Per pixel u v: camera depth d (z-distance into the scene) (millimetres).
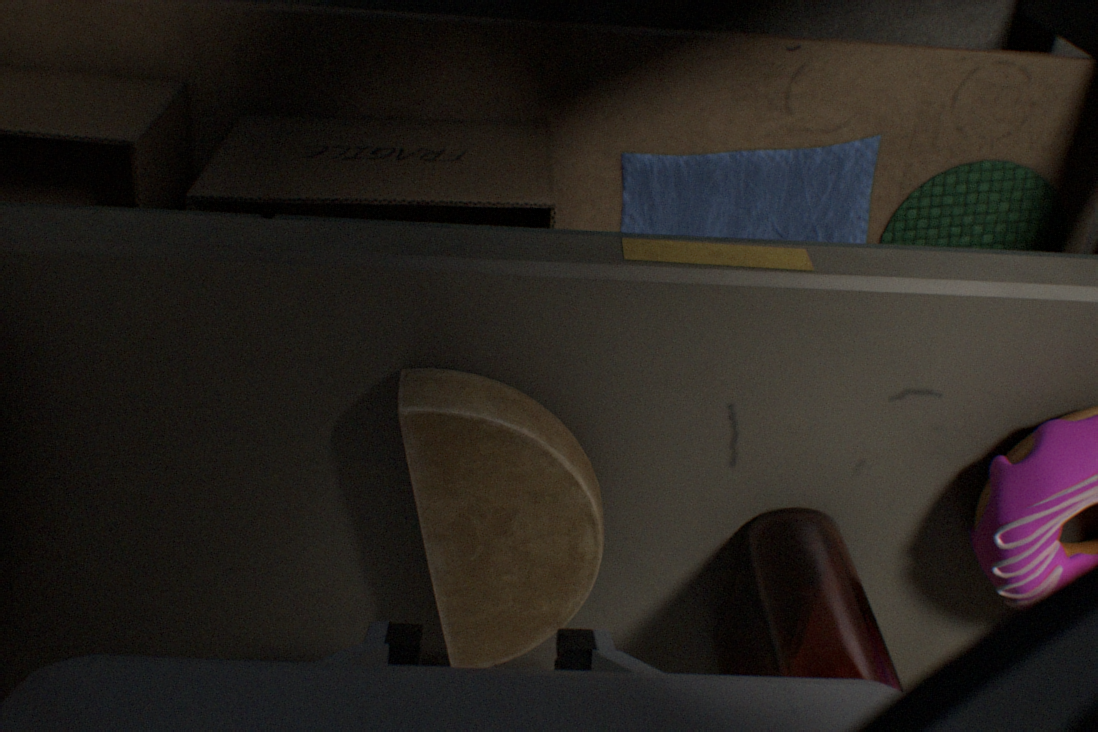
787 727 221
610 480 420
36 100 905
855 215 1085
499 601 413
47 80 950
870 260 391
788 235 1095
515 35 979
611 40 984
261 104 1005
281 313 375
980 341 391
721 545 440
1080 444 386
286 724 208
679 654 473
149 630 454
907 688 63
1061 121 1041
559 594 414
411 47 981
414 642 273
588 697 228
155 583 440
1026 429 413
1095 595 62
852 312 383
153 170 906
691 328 384
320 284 369
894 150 1051
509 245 381
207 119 1011
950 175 1062
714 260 382
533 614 419
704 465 417
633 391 398
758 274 377
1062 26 1078
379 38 976
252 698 217
